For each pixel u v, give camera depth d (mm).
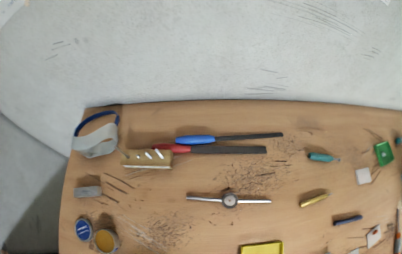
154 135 434
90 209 330
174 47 324
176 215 335
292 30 271
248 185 366
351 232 272
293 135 426
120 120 461
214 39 308
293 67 366
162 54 338
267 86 438
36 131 641
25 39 197
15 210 444
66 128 625
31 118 517
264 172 379
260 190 358
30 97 390
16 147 551
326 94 451
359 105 490
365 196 315
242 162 394
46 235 639
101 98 459
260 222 321
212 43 318
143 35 288
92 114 477
